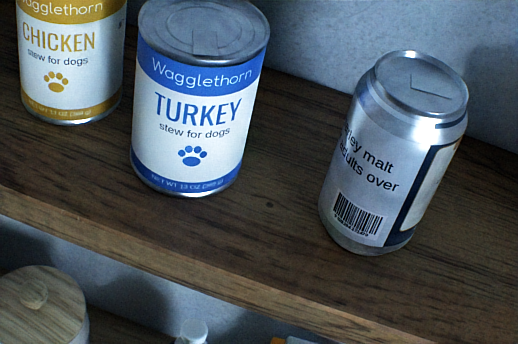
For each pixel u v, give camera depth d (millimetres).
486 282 428
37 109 457
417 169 362
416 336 390
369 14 493
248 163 467
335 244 429
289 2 507
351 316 394
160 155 413
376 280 414
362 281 412
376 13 491
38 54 421
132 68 518
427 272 426
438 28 483
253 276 401
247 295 407
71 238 425
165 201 430
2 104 466
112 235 409
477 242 452
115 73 458
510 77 490
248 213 435
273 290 398
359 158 373
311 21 512
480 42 479
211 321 825
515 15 456
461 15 470
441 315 403
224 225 425
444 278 424
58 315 706
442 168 371
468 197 482
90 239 419
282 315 411
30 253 854
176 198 433
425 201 390
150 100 390
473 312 409
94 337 855
